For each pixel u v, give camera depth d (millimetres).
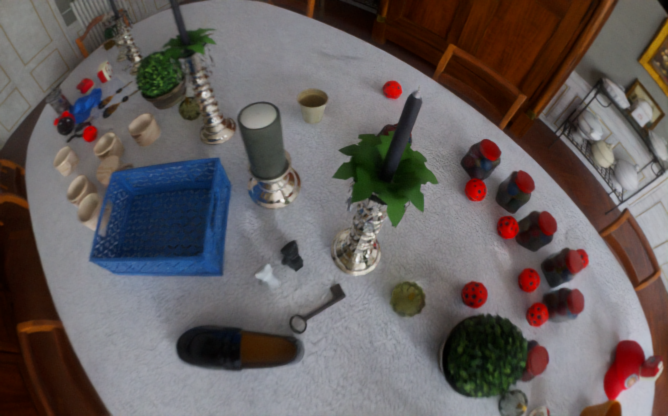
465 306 658
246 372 590
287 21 1060
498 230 708
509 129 1855
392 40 2028
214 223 613
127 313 614
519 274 691
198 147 785
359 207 482
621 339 622
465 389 479
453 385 548
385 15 1862
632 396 541
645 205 1439
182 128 812
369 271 668
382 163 389
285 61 937
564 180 1759
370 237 548
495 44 1415
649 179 1270
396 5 1704
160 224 688
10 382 790
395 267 684
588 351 613
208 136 769
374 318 643
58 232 673
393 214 356
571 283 688
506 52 1399
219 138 774
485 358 444
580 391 571
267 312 638
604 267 710
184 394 561
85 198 643
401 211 355
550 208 772
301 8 1128
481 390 444
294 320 634
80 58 2094
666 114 792
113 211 621
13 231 1420
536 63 1272
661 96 751
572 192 1726
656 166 1141
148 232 689
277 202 709
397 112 859
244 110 497
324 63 937
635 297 675
